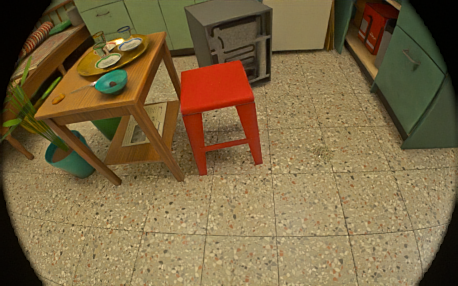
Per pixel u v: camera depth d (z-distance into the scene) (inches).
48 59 53.12
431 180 33.67
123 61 29.37
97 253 33.32
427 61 28.23
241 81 30.94
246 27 44.84
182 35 63.96
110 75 24.79
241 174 39.96
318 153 40.30
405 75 34.90
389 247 28.50
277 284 28.00
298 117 47.39
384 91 42.54
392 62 38.51
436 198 31.44
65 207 39.74
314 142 42.51
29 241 35.27
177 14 58.54
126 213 37.60
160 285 29.51
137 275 30.66
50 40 64.49
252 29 45.74
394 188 34.12
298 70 58.90
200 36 44.49
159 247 33.17
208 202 37.15
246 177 39.38
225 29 43.38
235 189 38.11
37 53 58.50
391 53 38.42
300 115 47.71
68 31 65.65
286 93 53.12
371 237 29.92
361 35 57.84
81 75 28.98
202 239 33.28
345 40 64.50
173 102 45.27
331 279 27.33
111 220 37.00
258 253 30.98
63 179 44.46
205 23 39.13
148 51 30.26
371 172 36.70
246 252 31.28
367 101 48.11
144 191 40.13
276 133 45.23
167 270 30.81
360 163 38.14
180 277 30.01
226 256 31.25
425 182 33.69
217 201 37.07
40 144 53.57
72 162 38.33
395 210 31.77
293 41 60.64
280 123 46.90
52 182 44.31
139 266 31.51
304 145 42.35
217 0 48.48
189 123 30.34
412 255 26.96
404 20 32.06
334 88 52.33
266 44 49.71
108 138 49.39
